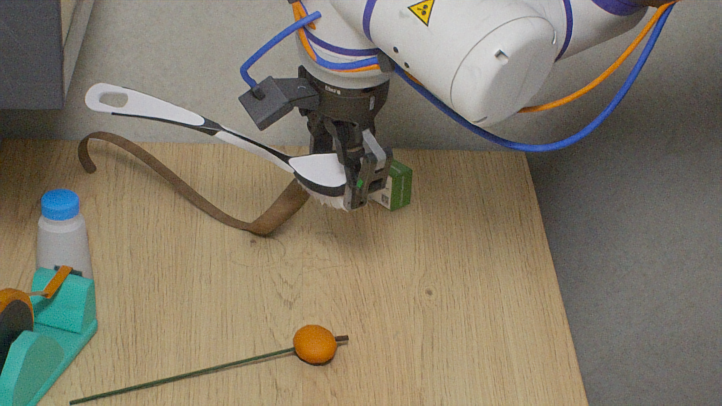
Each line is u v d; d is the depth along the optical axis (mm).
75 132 1866
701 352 2067
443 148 1893
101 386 1443
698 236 1970
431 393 1459
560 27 1224
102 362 1475
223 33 1804
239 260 1641
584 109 1870
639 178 1923
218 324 1539
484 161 1853
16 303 1384
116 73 1827
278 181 1788
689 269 1996
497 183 1809
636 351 2063
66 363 1457
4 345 1377
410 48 1192
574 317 2030
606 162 1909
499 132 1883
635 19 1306
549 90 1855
